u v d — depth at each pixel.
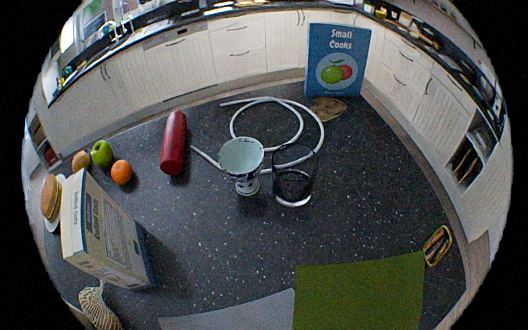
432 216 0.371
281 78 2.295
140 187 0.454
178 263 0.351
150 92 1.806
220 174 0.468
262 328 0.276
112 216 0.277
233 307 0.301
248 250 0.368
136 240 0.334
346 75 0.560
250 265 0.351
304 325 0.275
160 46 1.497
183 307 0.297
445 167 1.308
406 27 1.447
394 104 1.769
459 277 0.250
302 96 0.621
